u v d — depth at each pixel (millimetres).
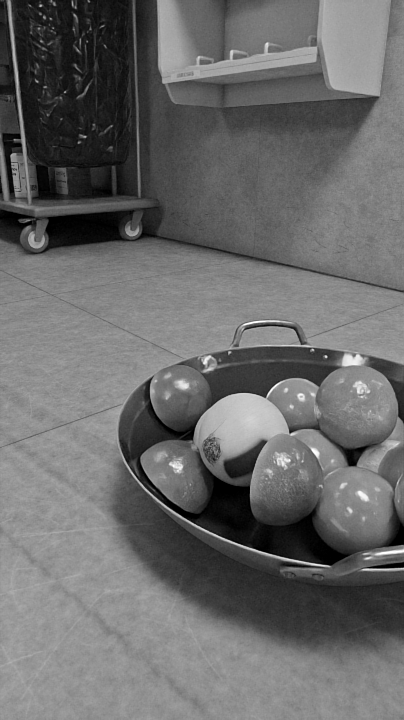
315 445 474
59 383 768
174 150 1835
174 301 1186
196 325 1026
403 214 1237
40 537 463
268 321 667
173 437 563
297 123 1404
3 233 2114
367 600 400
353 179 1317
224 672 343
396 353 896
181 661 351
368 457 488
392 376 621
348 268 1398
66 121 1608
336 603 398
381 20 1122
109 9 1583
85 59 1580
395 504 399
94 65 1606
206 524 468
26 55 1507
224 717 315
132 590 408
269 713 317
